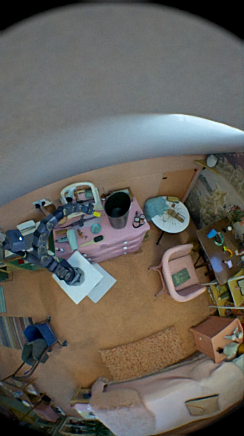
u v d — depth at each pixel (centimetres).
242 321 73.6
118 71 5.7
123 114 15.4
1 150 12.1
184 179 165.3
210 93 7.4
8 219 117.4
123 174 124.7
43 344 90.5
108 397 50.7
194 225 204.8
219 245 109.5
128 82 7.5
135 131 25.4
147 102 12.1
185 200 214.4
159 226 155.5
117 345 124.4
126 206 116.0
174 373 72.4
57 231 121.6
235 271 93.1
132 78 6.8
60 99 8.1
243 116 10.2
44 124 11.8
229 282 98.0
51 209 106.7
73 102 9.4
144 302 153.9
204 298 144.8
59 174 66.0
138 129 24.1
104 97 9.9
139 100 11.5
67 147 25.3
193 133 29.4
